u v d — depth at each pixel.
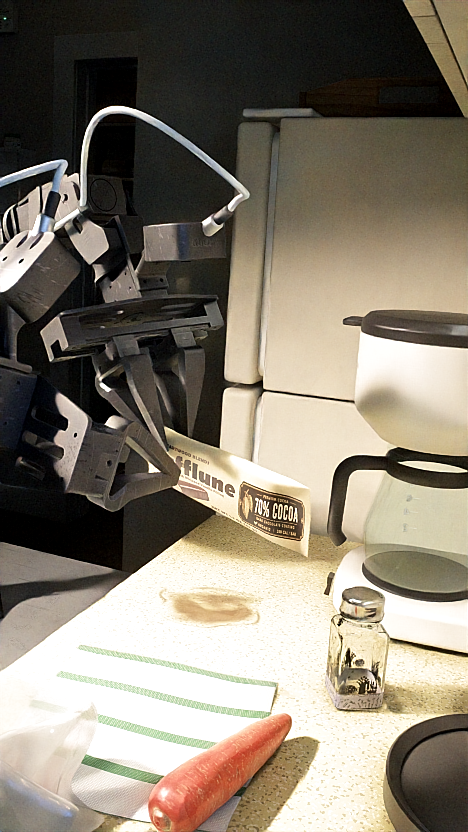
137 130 1.775
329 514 0.825
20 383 0.425
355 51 1.560
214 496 0.572
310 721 0.639
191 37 1.686
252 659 0.732
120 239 0.575
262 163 1.041
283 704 0.661
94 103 3.272
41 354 3.439
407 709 0.664
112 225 0.579
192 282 1.791
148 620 0.797
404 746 0.583
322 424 1.074
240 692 0.674
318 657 0.743
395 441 0.772
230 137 1.694
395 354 0.732
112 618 0.796
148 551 1.971
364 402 0.776
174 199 1.771
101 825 0.509
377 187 0.988
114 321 0.593
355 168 0.995
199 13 1.670
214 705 0.653
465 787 0.543
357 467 0.810
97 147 5.418
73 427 0.397
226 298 1.766
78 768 0.562
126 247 0.573
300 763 0.585
